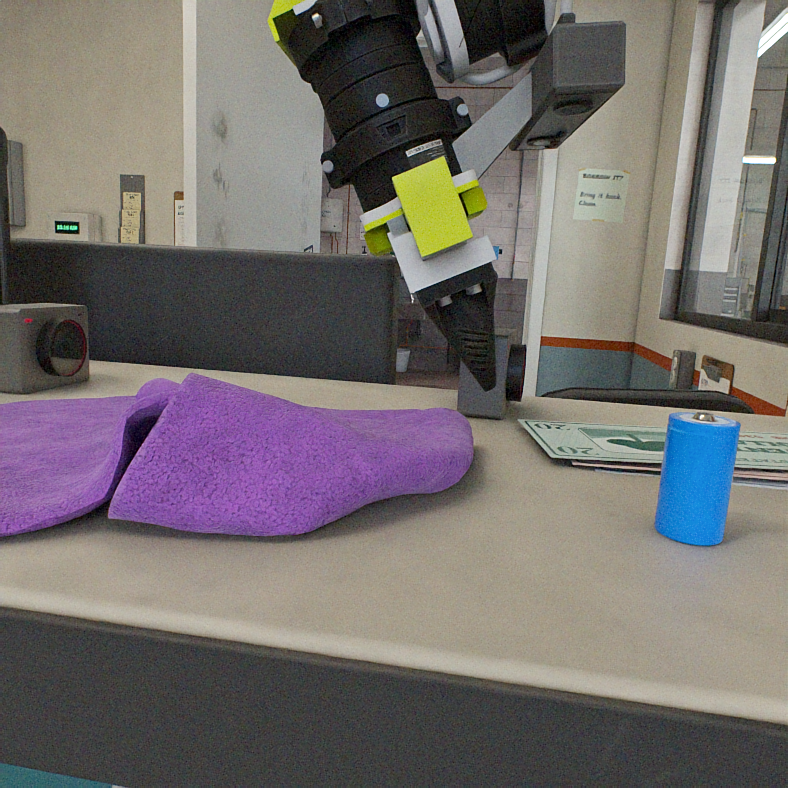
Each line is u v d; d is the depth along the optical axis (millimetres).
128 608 129
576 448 258
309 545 162
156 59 2676
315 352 466
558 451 252
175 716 124
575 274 2538
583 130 2447
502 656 118
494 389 319
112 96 2733
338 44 297
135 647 123
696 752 108
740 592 149
